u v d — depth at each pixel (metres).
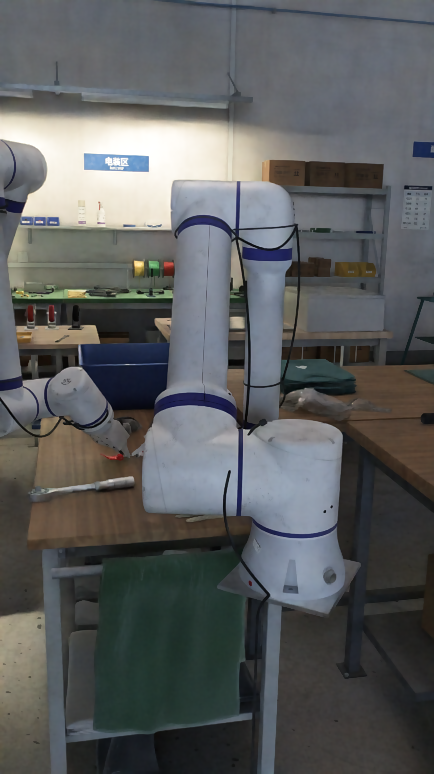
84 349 2.766
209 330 1.367
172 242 6.623
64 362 6.681
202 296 1.397
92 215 6.417
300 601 1.246
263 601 1.225
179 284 1.432
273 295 1.581
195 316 1.377
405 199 6.991
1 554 3.122
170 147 6.416
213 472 1.220
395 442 2.021
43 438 2.148
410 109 6.789
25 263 6.379
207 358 1.340
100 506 1.656
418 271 7.205
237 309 6.070
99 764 1.931
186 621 1.482
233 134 6.504
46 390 1.756
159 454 1.230
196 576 1.467
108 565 1.437
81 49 6.073
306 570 1.247
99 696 1.491
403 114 6.787
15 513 3.552
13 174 1.631
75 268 6.497
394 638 2.226
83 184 6.338
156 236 6.579
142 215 6.508
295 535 1.240
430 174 6.986
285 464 1.214
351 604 2.301
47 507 1.644
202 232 1.465
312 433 1.257
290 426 1.296
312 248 6.917
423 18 6.610
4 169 1.594
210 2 6.196
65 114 6.169
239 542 1.621
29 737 2.035
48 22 5.972
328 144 6.707
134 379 2.441
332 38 6.483
